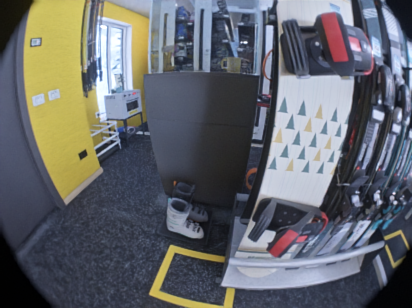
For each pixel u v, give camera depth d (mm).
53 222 805
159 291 598
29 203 650
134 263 743
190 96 853
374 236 451
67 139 1084
